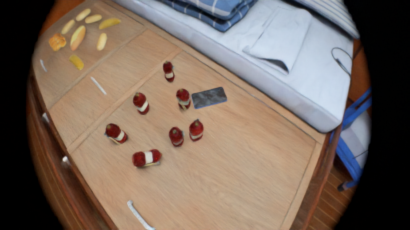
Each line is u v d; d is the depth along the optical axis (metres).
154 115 0.630
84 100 0.666
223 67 0.752
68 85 0.710
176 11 0.776
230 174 0.524
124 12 0.997
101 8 1.042
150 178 0.517
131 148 0.566
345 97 0.540
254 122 0.614
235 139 0.582
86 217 0.411
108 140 0.579
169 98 0.668
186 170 0.531
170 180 0.515
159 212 0.469
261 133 0.593
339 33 0.720
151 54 0.795
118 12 1.000
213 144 0.573
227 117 0.625
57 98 0.672
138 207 0.474
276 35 0.660
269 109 0.642
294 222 0.439
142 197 0.489
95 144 0.570
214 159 0.548
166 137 0.586
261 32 0.689
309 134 0.588
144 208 0.473
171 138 0.492
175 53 0.797
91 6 1.069
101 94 0.680
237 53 0.639
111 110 0.641
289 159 0.544
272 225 0.447
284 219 0.454
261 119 0.621
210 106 0.649
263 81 0.626
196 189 0.502
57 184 0.897
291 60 0.565
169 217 0.463
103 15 0.992
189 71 0.739
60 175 0.453
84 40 0.869
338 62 0.605
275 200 0.482
